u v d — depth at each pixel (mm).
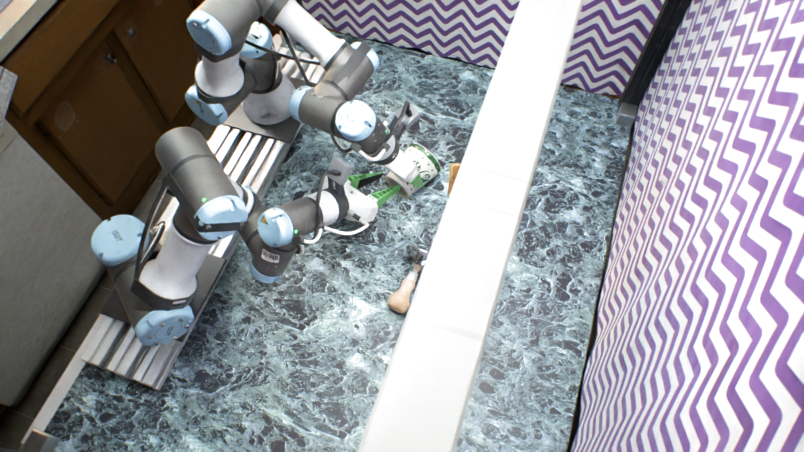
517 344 1109
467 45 1418
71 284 1809
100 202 2002
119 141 1976
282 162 1328
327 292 1170
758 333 462
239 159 1294
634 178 1161
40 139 1571
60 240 1711
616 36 1249
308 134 1365
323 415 1054
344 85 991
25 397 1850
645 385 718
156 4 1956
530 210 1251
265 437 1038
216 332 1135
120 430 1050
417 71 1452
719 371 509
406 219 1248
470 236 270
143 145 2102
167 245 856
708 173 701
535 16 339
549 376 1078
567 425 1035
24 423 1811
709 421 497
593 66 1342
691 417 537
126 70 1938
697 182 733
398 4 1377
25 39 1427
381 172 1202
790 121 524
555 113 1377
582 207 1251
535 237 1219
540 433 1030
